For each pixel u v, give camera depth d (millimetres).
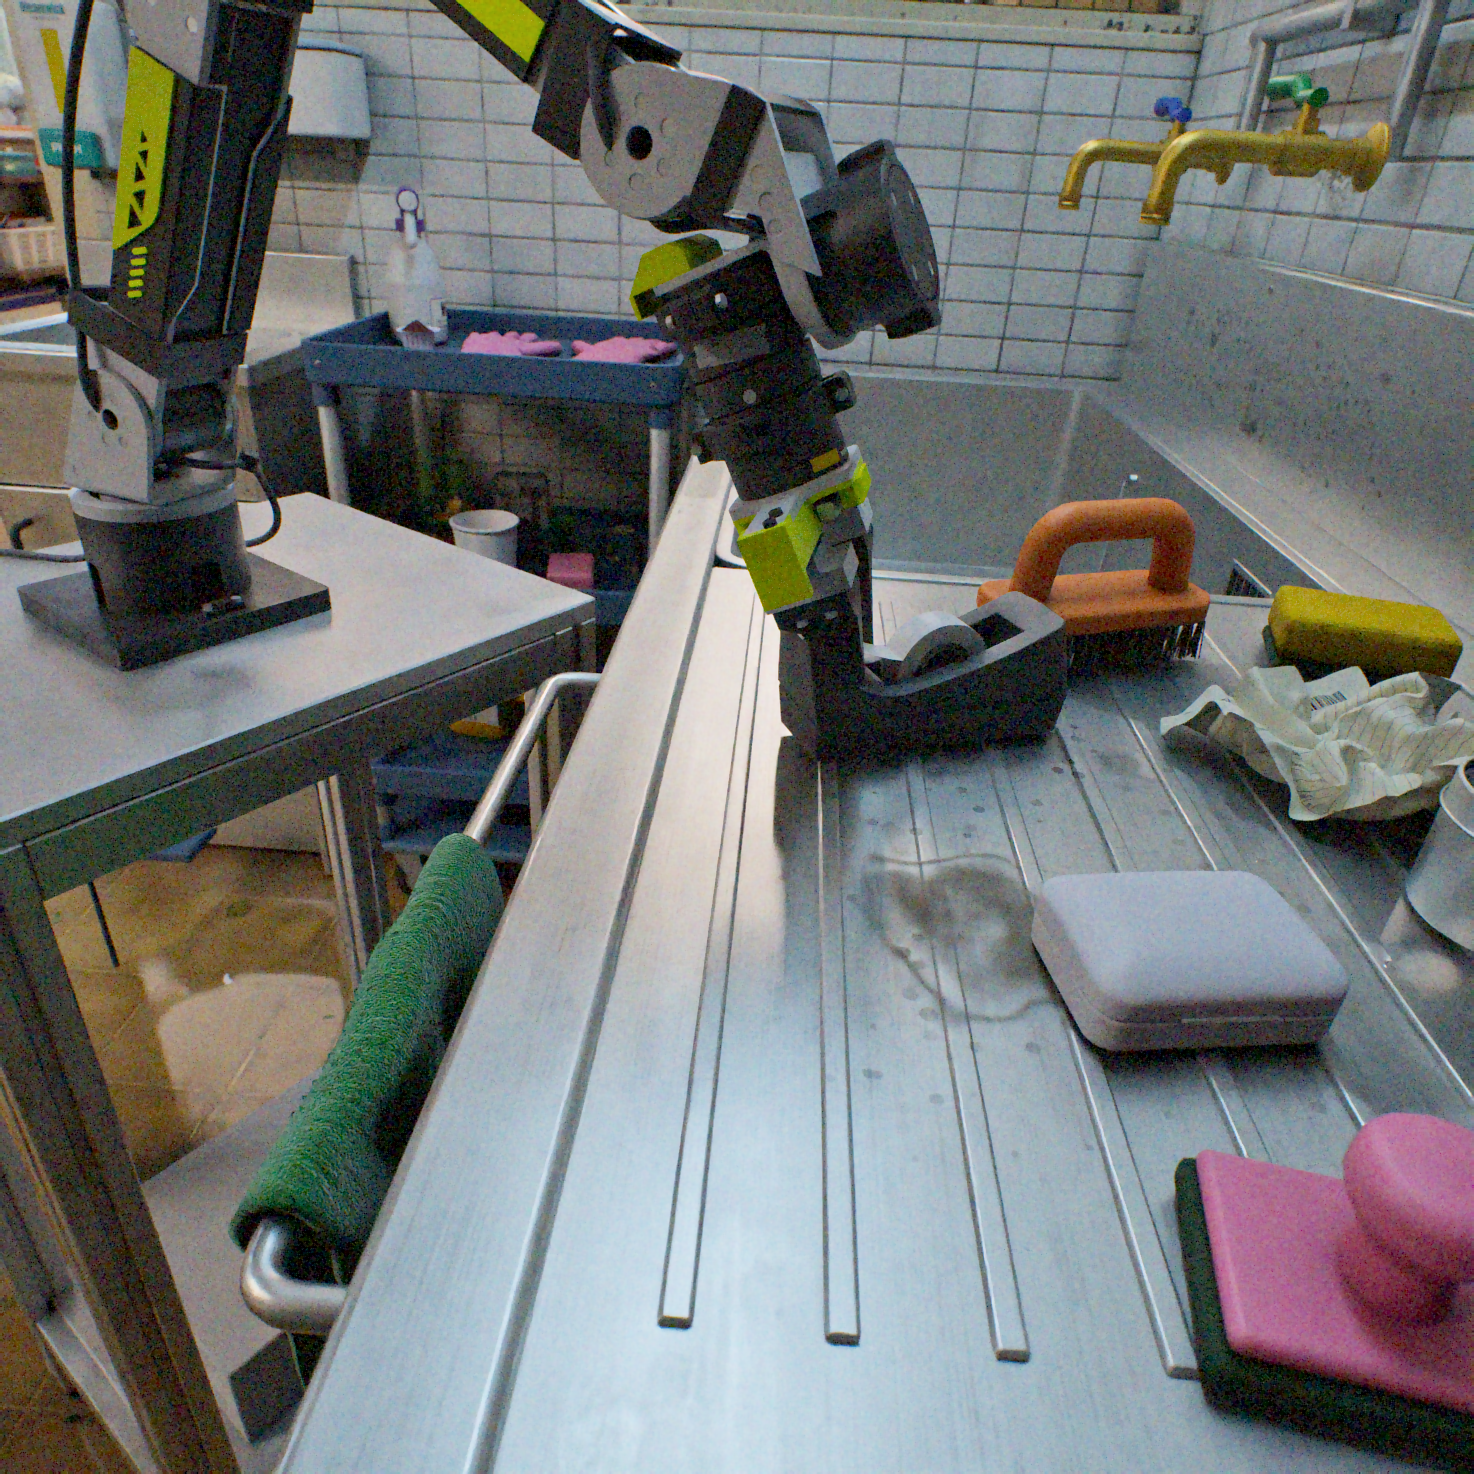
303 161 1546
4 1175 890
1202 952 361
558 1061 349
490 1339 266
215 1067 1412
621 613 1417
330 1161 349
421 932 447
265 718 573
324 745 610
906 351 1616
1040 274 1551
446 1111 328
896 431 1575
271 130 539
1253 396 1112
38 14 1396
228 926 1664
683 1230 297
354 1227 356
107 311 563
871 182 399
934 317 428
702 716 578
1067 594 647
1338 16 957
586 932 407
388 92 1494
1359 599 675
